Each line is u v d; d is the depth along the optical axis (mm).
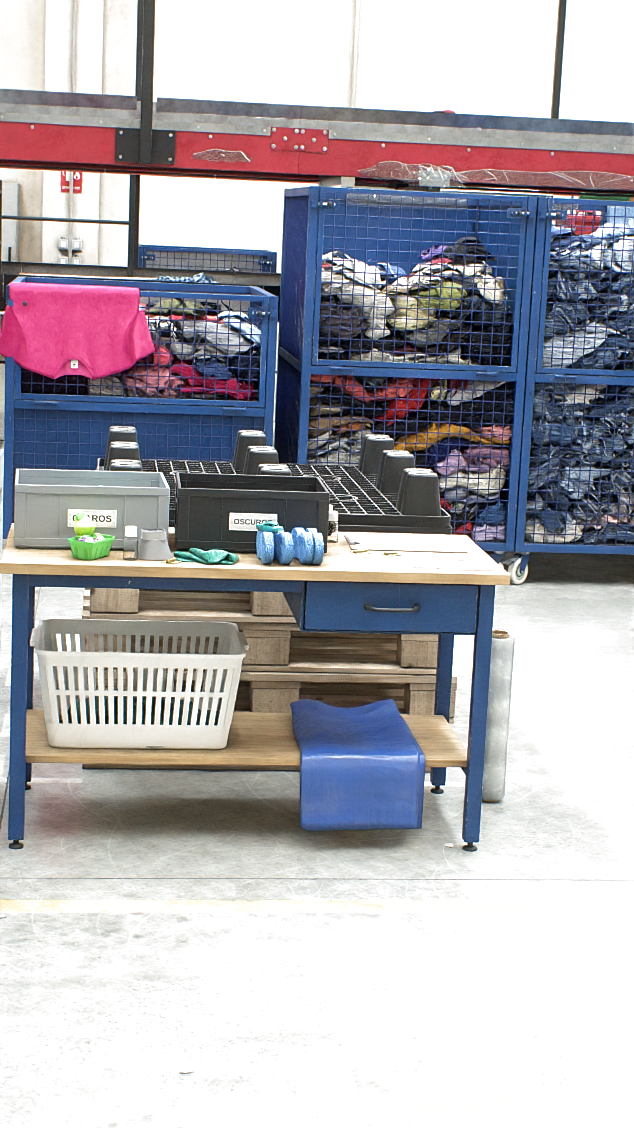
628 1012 3982
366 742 5013
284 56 14517
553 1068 3700
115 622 5196
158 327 8379
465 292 8469
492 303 8522
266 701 5540
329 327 8351
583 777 5674
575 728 6228
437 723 5301
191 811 5179
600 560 9435
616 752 5964
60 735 4875
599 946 4340
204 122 9422
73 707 4854
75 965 4092
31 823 5018
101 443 8348
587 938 4386
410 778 4904
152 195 14600
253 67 14506
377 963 4179
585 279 8488
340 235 9439
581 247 8528
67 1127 3374
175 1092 3525
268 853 4866
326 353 8488
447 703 5393
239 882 4646
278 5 14441
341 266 8369
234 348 8346
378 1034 3816
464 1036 3826
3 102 9292
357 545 5095
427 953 4250
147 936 4274
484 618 4837
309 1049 3733
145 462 6408
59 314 8180
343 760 4887
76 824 5026
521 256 8383
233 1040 3757
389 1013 3919
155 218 14635
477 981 4106
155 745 4912
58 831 4963
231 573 4708
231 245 14741
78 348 8209
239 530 4908
